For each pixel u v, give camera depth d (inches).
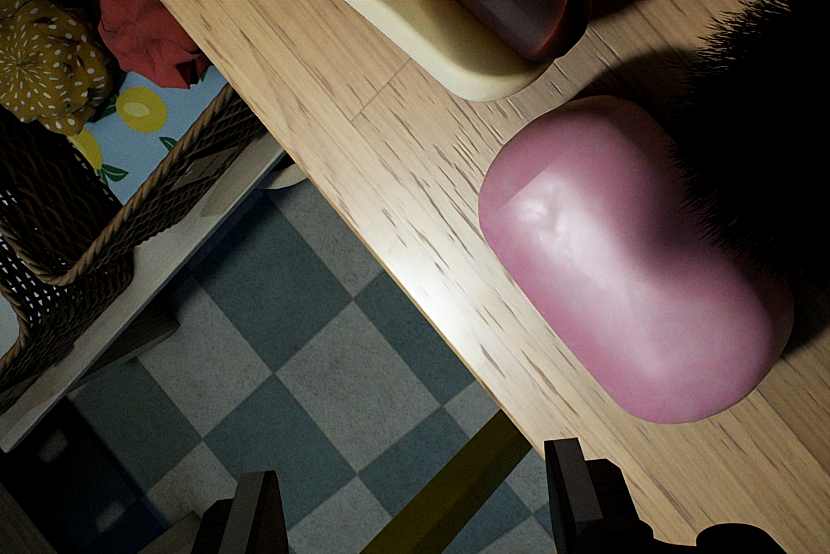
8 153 44.05
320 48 13.96
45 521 71.94
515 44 10.97
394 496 60.08
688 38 12.11
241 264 59.96
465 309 14.15
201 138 38.03
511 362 14.09
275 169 48.56
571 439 9.66
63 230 43.47
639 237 11.64
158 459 66.39
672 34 12.17
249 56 14.41
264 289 59.80
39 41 41.13
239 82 14.58
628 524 8.12
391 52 13.58
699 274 11.52
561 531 8.96
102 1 38.80
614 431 13.77
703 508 13.57
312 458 61.64
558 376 13.87
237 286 60.48
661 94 12.39
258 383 61.73
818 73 7.42
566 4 10.65
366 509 61.10
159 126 43.04
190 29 14.66
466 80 11.24
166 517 67.44
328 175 14.42
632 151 11.55
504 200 12.24
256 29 14.26
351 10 13.64
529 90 13.00
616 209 11.65
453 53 11.26
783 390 12.76
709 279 11.50
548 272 12.27
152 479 67.04
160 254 47.68
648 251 11.64
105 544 70.26
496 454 37.72
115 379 66.02
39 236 42.71
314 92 14.17
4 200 47.32
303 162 14.52
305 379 60.34
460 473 36.51
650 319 11.86
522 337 13.93
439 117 13.56
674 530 13.81
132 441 66.85
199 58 39.43
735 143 7.76
